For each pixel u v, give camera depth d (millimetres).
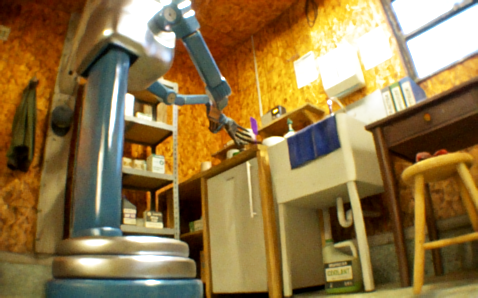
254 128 2687
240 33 3511
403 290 1178
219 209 2294
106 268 1004
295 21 3061
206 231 2351
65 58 2747
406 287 1261
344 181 1563
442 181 1796
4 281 1883
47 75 2656
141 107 3161
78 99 2784
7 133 2305
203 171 2465
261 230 1941
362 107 2345
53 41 2777
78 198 1249
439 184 1809
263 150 2067
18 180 2265
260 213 1974
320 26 2797
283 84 3057
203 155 3462
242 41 3640
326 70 2507
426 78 1968
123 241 1069
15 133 2207
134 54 1497
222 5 3102
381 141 1485
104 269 1002
